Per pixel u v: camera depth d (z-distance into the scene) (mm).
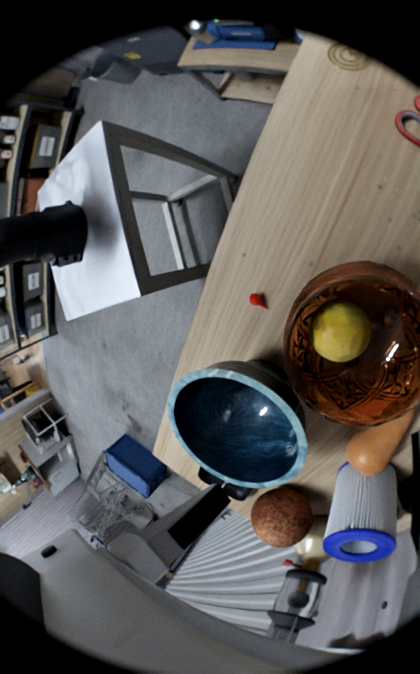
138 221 1395
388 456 254
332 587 397
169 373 1781
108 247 513
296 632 223
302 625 229
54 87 992
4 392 5381
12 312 1781
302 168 224
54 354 2703
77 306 659
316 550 361
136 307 1683
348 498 275
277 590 535
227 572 994
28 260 1714
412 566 259
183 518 75
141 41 481
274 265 290
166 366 1767
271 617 262
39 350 2956
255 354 352
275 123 210
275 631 340
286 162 229
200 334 383
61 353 2578
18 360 3817
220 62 489
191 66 538
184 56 509
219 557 1313
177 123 1011
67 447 3641
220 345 374
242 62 466
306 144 208
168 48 547
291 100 186
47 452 3168
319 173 219
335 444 346
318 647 232
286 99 188
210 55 481
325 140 197
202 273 740
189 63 523
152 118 1045
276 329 323
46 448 3151
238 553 1066
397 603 210
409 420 247
